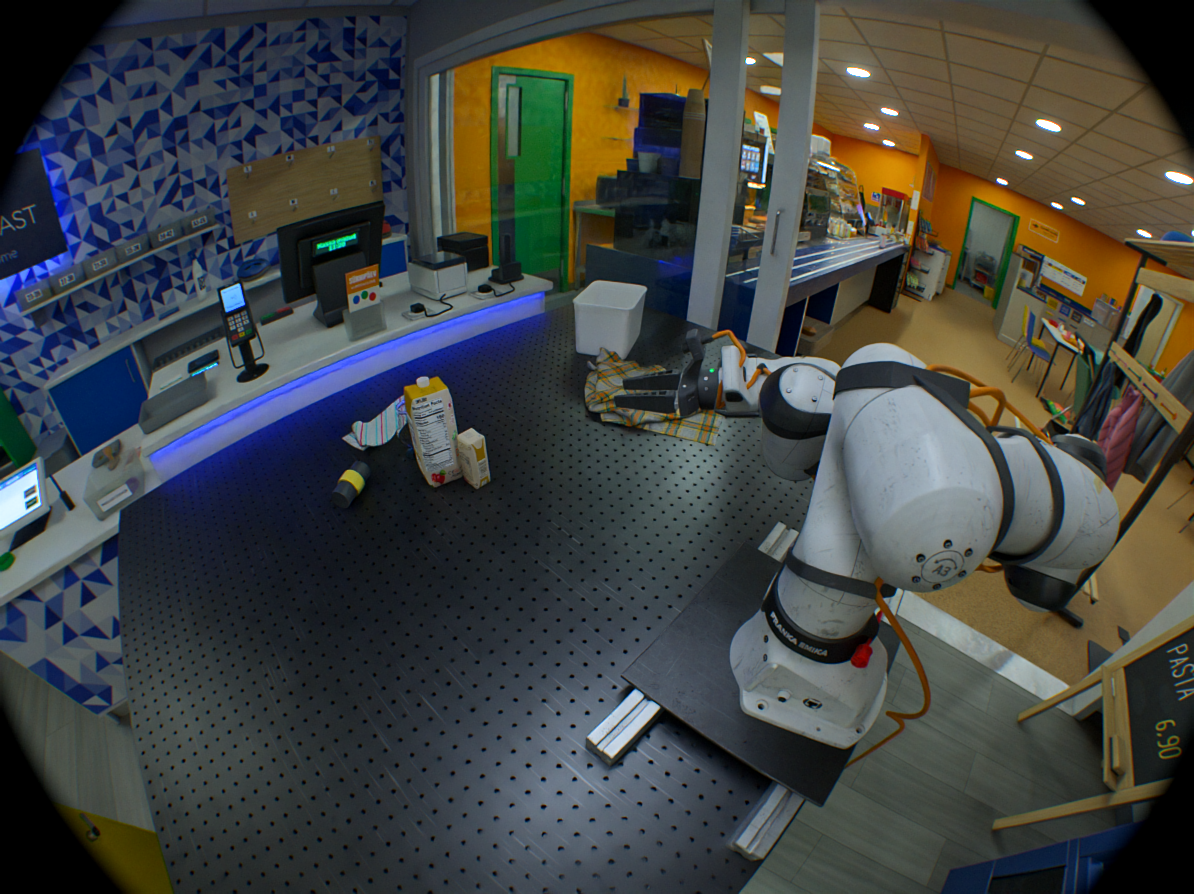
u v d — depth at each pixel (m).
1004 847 0.646
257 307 2.233
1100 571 1.513
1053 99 1.324
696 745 0.464
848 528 0.365
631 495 0.823
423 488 0.808
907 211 5.556
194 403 0.870
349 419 0.979
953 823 0.779
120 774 0.637
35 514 0.567
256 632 0.516
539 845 0.355
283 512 0.723
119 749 0.700
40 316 1.001
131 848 0.337
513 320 1.629
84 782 0.550
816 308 2.628
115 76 0.825
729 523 0.773
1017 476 0.234
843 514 0.371
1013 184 4.765
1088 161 1.890
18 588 0.448
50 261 0.982
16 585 0.445
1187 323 3.206
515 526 0.748
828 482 0.377
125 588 0.495
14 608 0.454
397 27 1.867
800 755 0.404
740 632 0.529
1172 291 0.882
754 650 0.466
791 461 0.551
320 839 0.310
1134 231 2.874
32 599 0.502
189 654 0.448
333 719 0.441
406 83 2.191
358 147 2.218
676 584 0.667
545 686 0.525
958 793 0.860
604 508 0.793
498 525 0.748
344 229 1.184
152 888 0.310
